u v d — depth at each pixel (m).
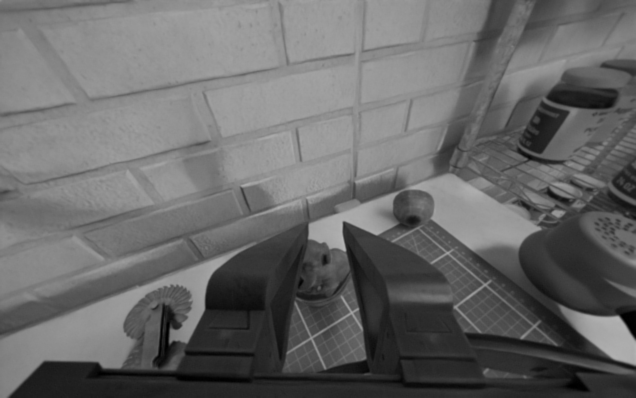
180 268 0.442
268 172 0.390
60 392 0.053
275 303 0.103
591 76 0.345
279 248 0.095
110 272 0.379
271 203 0.429
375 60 0.342
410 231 0.321
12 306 0.347
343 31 0.300
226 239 0.439
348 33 0.304
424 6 0.322
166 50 0.242
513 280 0.261
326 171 0.435
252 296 0.068
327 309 0.250
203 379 0.056
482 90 0.408
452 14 0.345
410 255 0.085
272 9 0.260
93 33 0.215
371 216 0.351
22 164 0.252
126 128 0.269
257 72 0.293
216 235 0.423
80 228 0.322
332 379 0.057
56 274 0.344
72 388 0.054
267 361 0.072
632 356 0.202
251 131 0.336
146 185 0.322
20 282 0.330
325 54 0.308
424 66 0.381
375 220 0.345
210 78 0.273
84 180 0.288
